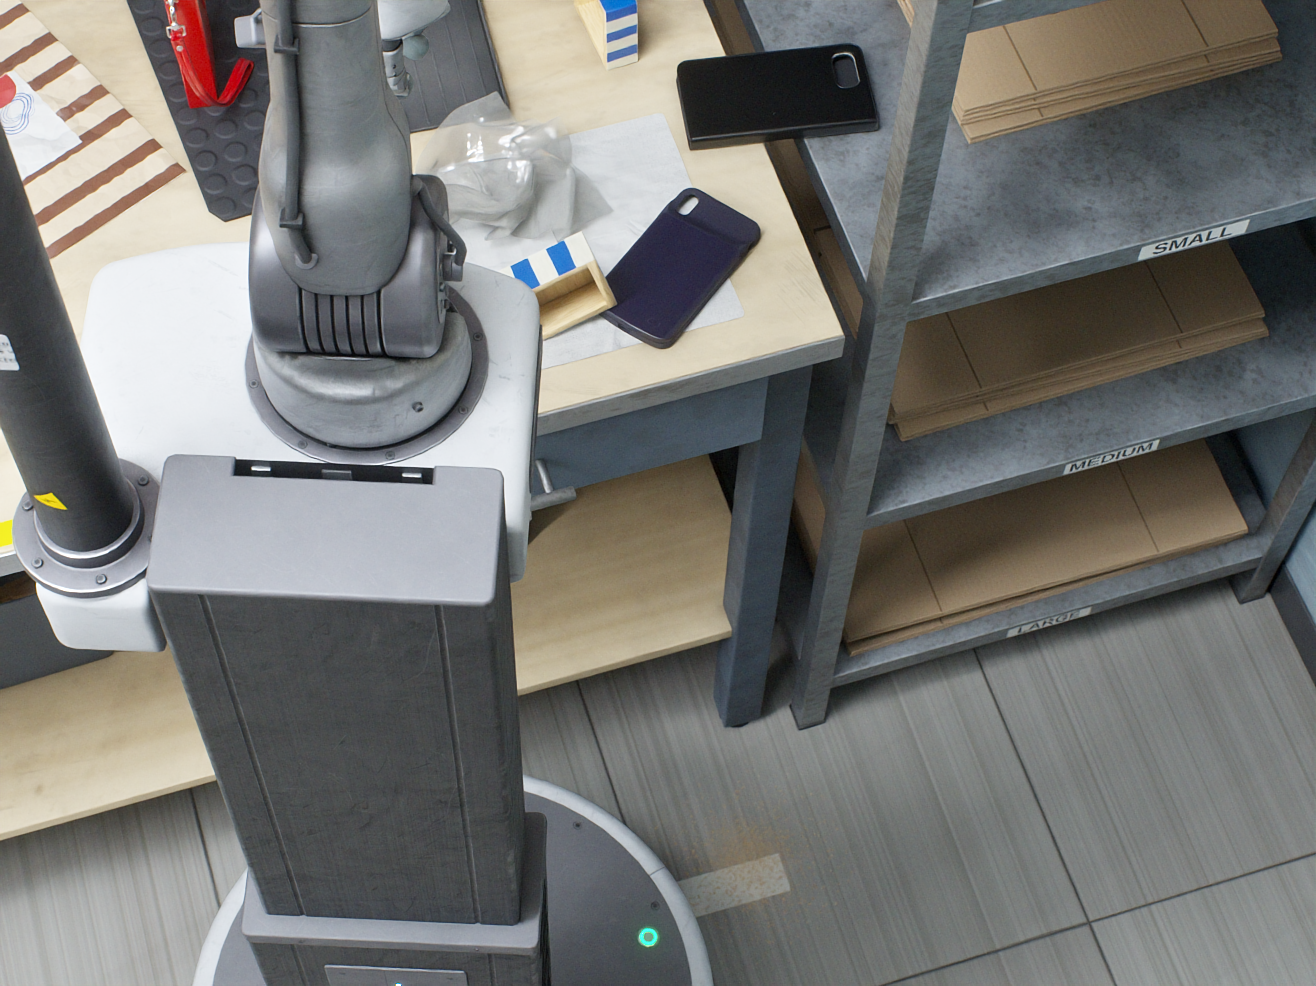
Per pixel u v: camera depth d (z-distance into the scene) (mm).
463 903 1720
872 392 2158
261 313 1331
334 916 1757
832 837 2749
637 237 2066
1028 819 2764
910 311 2058
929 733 2812
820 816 2761
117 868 2719
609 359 2015
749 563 2433
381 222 1268
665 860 2733
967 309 2466
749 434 2159
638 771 2784
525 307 1484
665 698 2828
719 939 2689
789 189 2561
